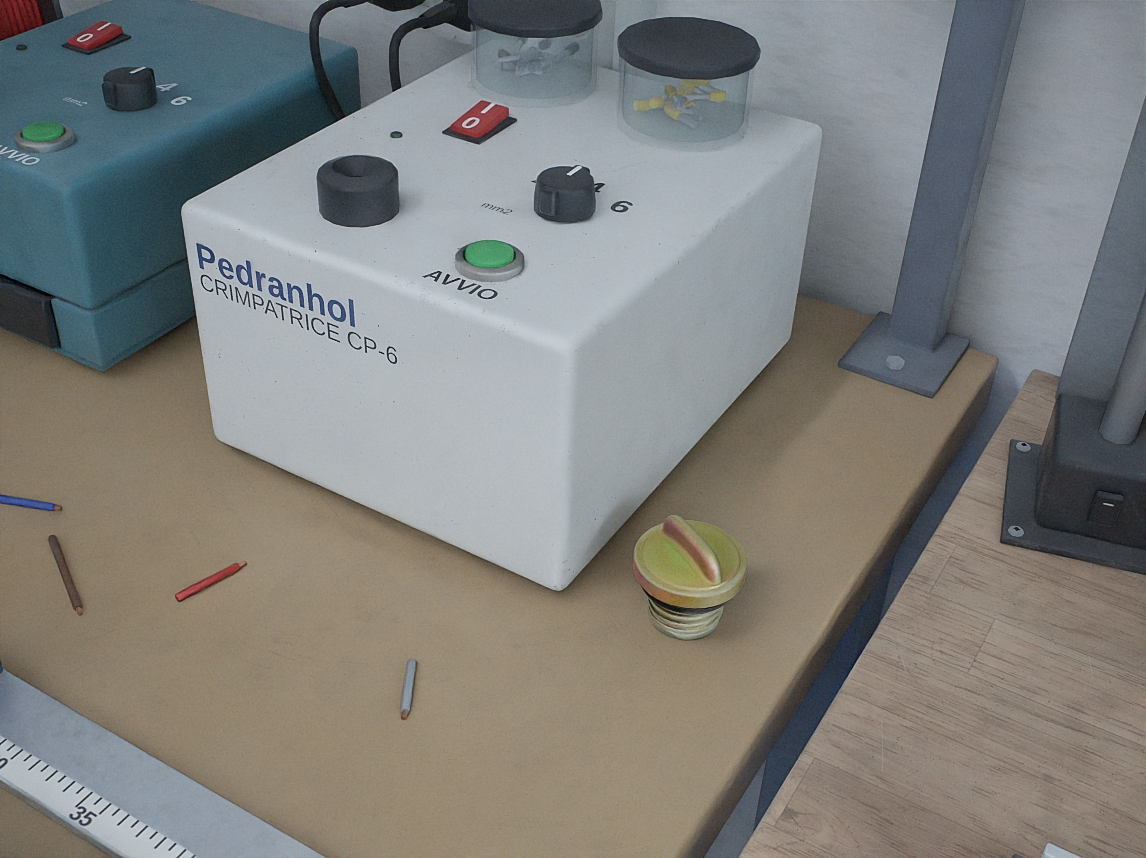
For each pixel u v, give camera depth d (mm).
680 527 620
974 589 668
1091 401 715
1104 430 688
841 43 824
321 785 559
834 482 732
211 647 618
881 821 555
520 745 579
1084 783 574
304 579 657
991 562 685
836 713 601
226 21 902
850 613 688
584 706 598
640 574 615
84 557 663
